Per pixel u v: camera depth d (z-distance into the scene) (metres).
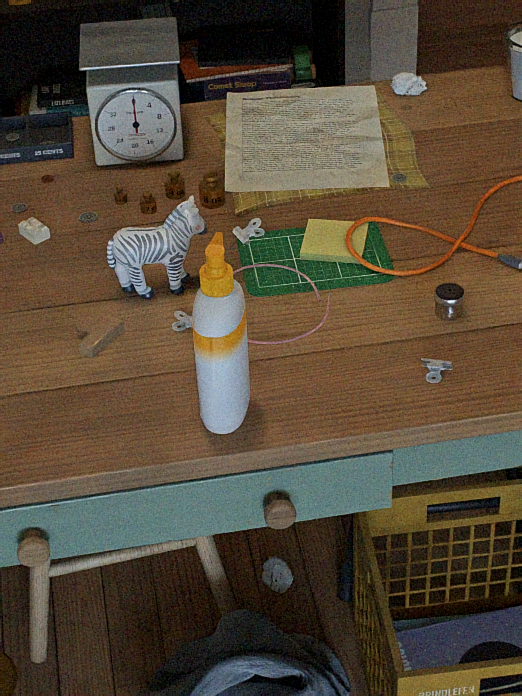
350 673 2.151
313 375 1.553
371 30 3.499
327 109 2.006
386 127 1.963
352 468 1.501
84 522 1.481
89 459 1.461
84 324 1.614
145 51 1.836
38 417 1.516
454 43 3.755
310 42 3.469
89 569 2.337
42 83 3.297
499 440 1.578
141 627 2.237
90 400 1.534
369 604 1.994
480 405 1.504
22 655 2.202
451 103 2.012
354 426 1.486
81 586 2.308
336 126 1.970
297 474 1.492
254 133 1.962
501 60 3.671
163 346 1.603
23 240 1.782
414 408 1.504
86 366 1.581
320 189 1.844
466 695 1.838
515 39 1.980
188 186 1.866
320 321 1.629
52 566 2.123
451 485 2.459
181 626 2.235
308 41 3.466
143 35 1.872
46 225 1.806
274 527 1.490
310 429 1.485
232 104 2.029
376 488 1.526
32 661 2.192
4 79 3.387
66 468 1.452
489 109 1.995
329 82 3.324
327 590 2.282
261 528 2.395
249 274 1.700
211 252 1.376
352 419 1.494
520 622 2.154
